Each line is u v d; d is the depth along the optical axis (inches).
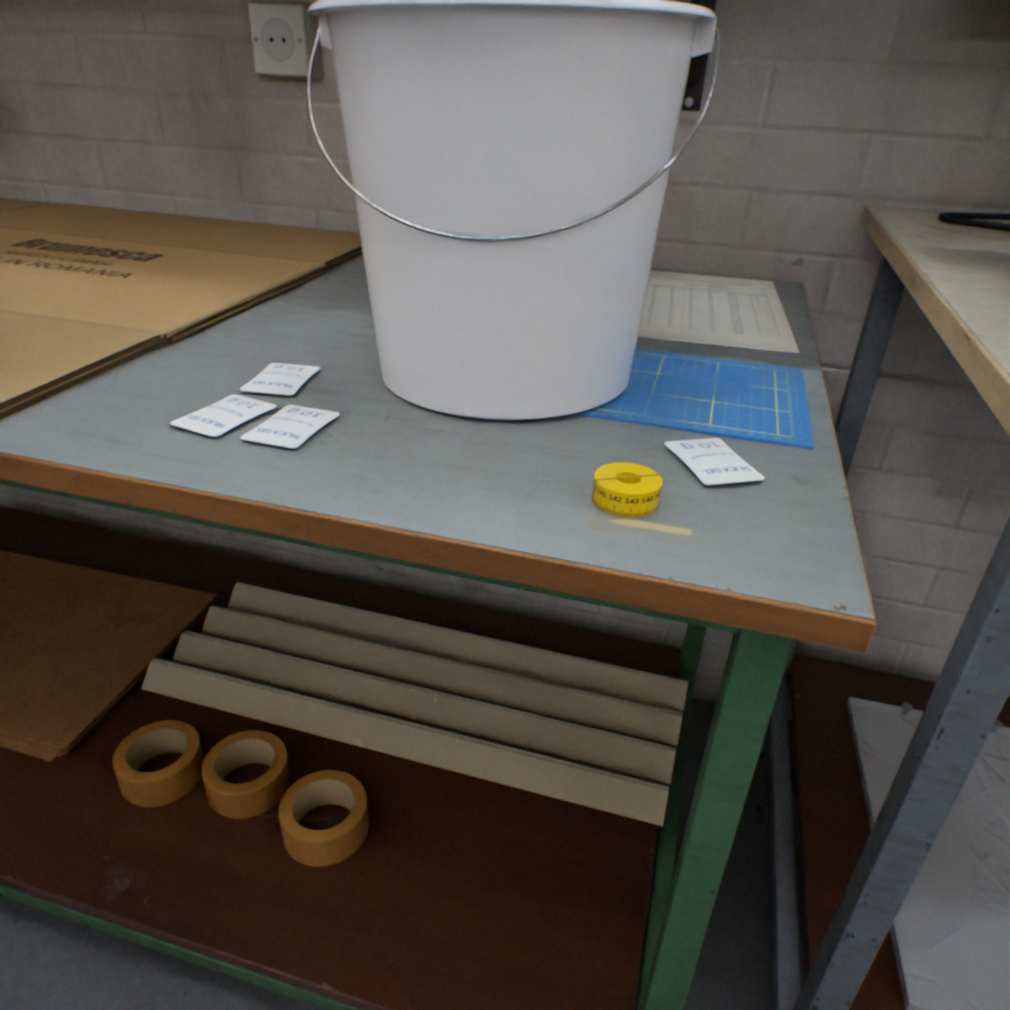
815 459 21.32
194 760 39.80
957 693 18.89
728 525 18.03
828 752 41.98
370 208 21.00
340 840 36.14
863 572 16.53
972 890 34.51
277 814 39.07
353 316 31.38
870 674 47.61
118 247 38.40
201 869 36.29
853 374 38.90
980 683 18.58
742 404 24.40
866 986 31.24
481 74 17.47
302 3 40.48
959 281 23.57
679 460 20.94
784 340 30.61
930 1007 30.08
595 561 16.51
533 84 17.56
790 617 15.57
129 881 35.63
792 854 37.38
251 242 40.58
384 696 45.54
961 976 31.17
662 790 39.66
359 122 19.82
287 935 33.73
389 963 32.85
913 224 32.59
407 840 38.05
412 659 47.90
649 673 47.30
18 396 21.94
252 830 38.21
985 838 36.91
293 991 32.79
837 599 15.64
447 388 22.30
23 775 40.55
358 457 20.36
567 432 22.26
